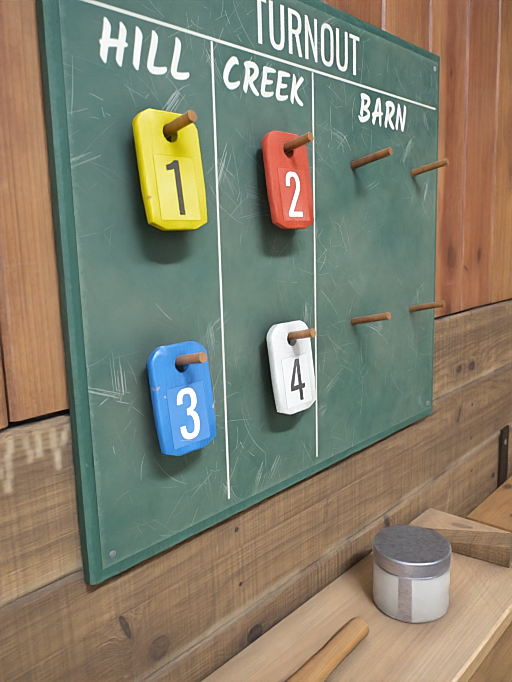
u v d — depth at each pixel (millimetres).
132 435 485
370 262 731
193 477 541
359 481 793
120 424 475
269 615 672
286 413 584
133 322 475
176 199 458
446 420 983
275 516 664
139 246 473
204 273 527
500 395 1163
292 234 613
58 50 407
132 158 460
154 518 511
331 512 749
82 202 431
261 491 615
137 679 535
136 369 482
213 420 511
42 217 427
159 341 497
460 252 961
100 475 465
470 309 1033
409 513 913
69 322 436
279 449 631
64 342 444
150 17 459
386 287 765
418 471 923
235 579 623
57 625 468
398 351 805
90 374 450
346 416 723
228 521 606
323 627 669
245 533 628
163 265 492
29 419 456
